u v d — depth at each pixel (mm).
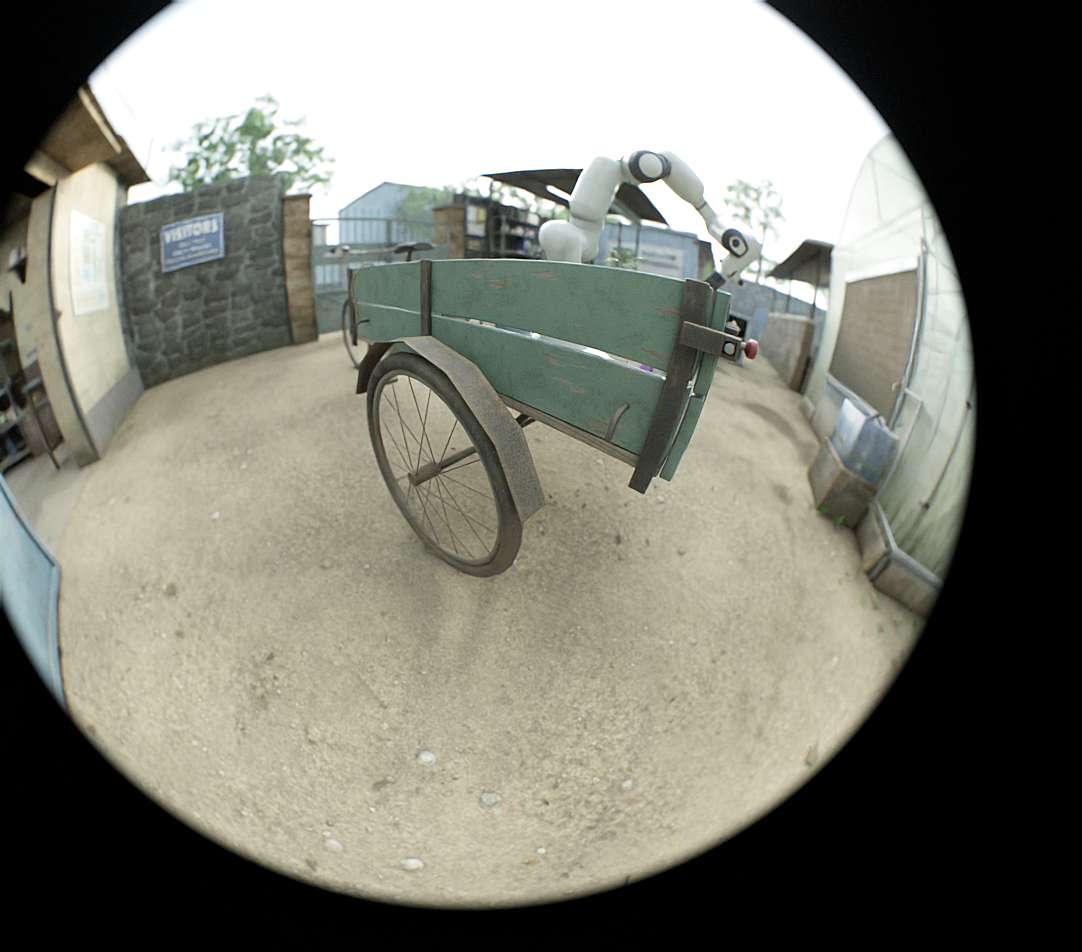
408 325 745
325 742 285
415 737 345
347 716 366
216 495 946
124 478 847
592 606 666
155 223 1391
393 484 942
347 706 391
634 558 804
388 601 689
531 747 319
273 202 2304
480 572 644
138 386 1784
